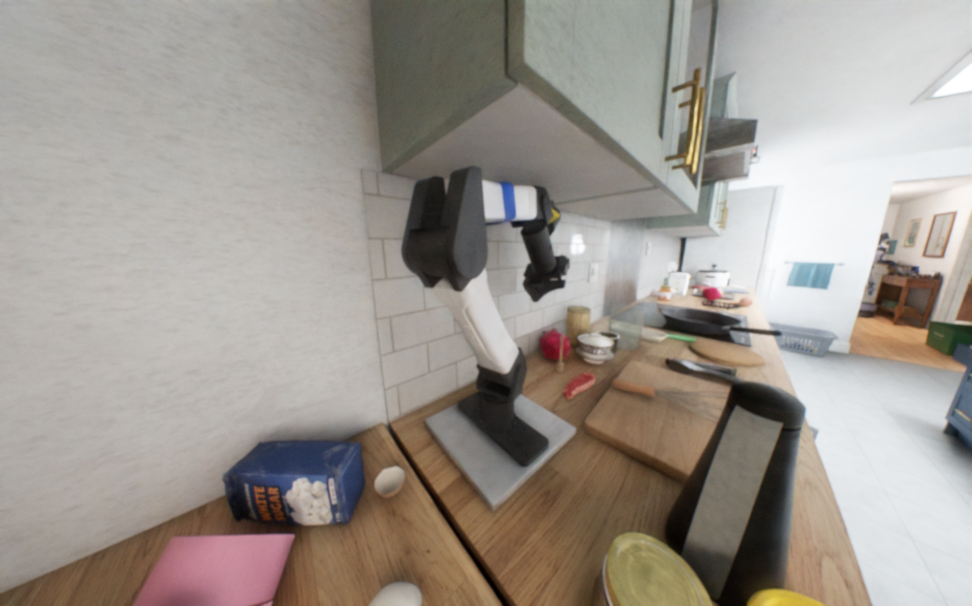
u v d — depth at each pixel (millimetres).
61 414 222
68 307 218
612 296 1265
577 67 215
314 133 338
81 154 211
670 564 181
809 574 229
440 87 244
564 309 917
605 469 367
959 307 3122
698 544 228
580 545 269
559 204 706
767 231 2054
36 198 198
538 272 536
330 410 406
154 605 153
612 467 370
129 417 255
